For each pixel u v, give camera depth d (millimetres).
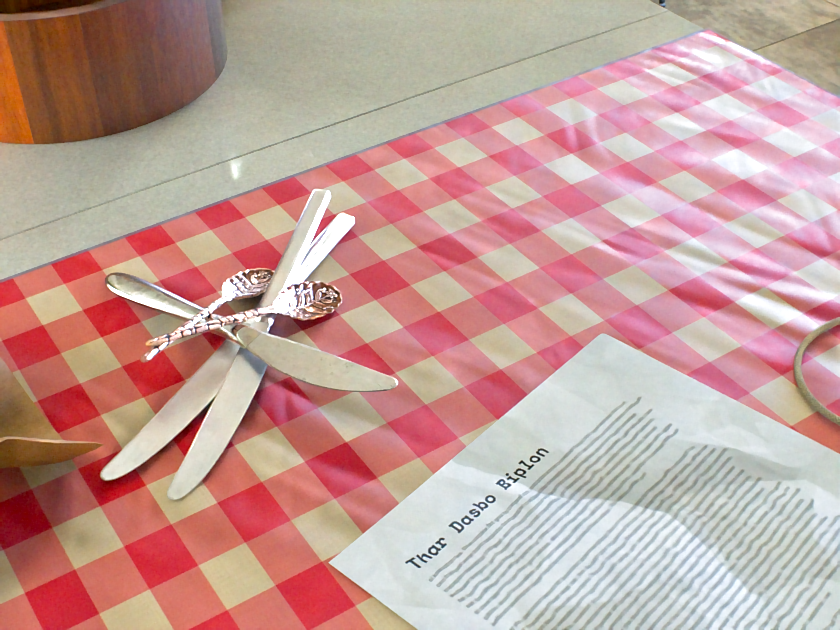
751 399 608
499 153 794
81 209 754
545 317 661
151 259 710
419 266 700
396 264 702
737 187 757
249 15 965
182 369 634
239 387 612
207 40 855
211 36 860
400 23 948
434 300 675
